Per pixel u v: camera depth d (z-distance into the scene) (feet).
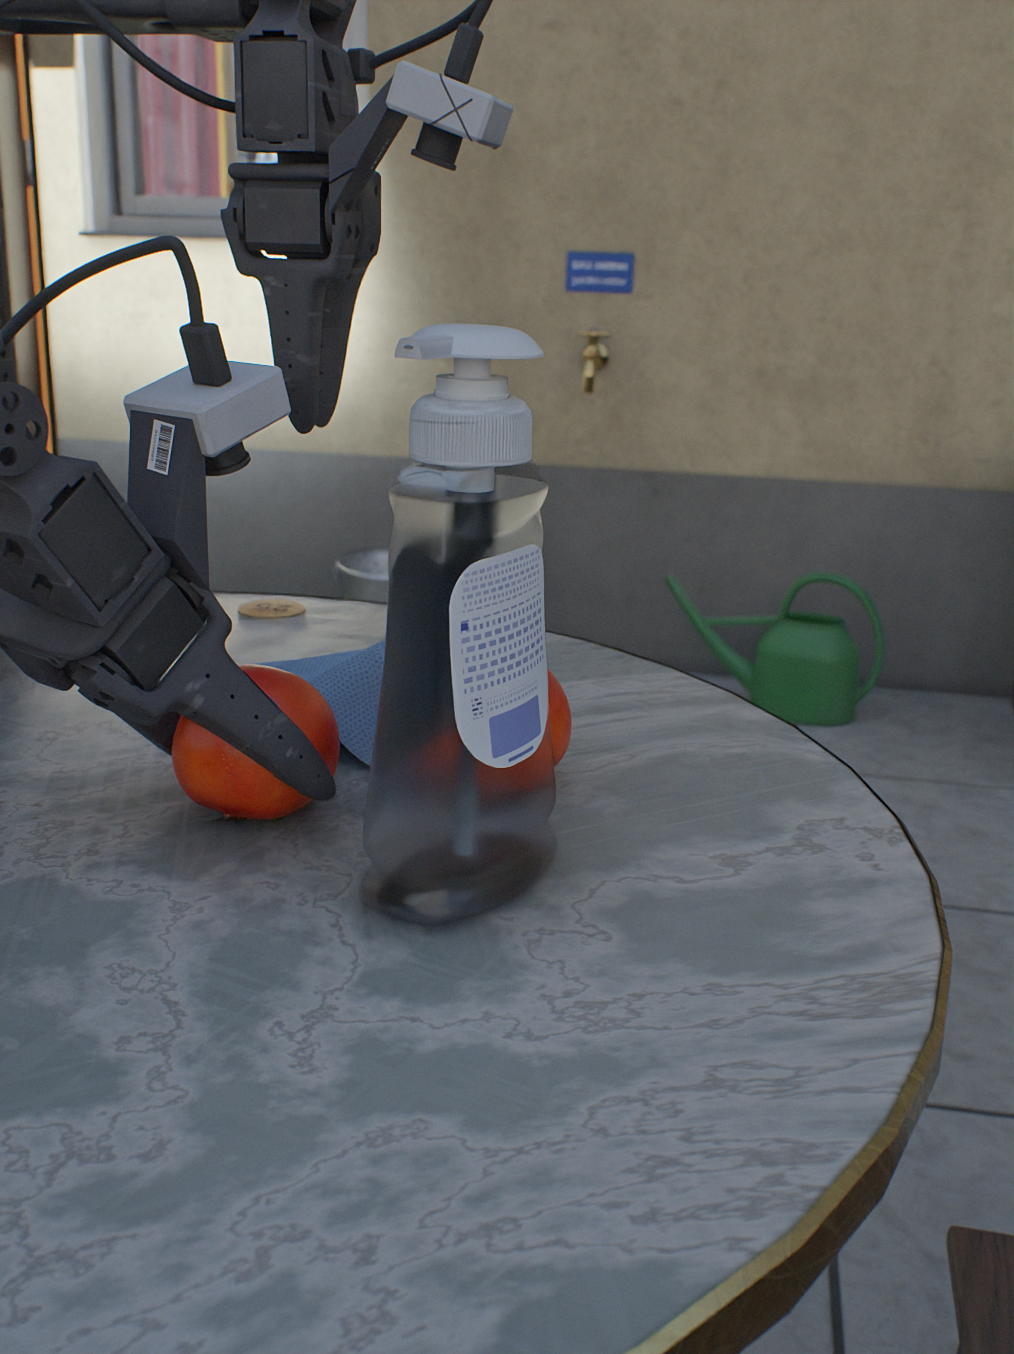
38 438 1.174
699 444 9.475
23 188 9.740
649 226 9.110
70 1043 1.098
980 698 9.597
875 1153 1.000
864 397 9.183
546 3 8.821
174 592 1.354
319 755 1.433
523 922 1.314
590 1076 1.075
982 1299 2.100
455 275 9.437
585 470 9.664
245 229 1.633
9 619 1.353
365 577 9.055
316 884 1.378
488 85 9.032
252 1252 0.879
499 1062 1.090
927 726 9.011
